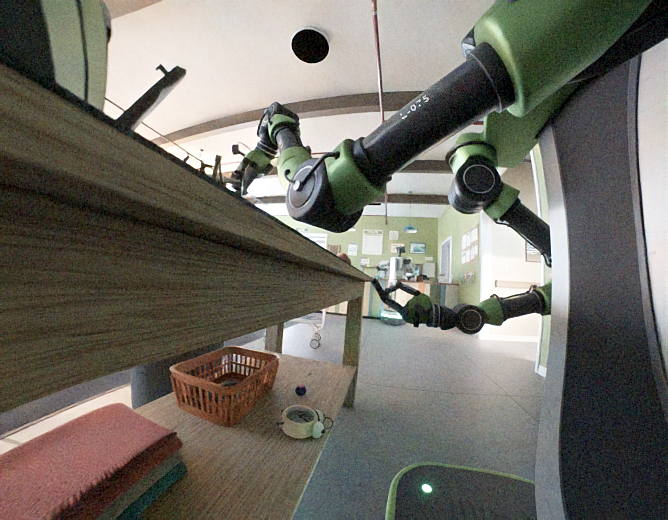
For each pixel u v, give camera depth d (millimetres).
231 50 1859
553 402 325
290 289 317
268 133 504
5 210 62
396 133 231
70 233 75
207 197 112
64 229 73
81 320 80
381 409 1198
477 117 200
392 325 4148
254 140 3573
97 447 338
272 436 575
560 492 294
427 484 422
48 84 51
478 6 1352
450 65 1871
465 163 499
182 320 140
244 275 210
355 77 2215
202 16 1535
